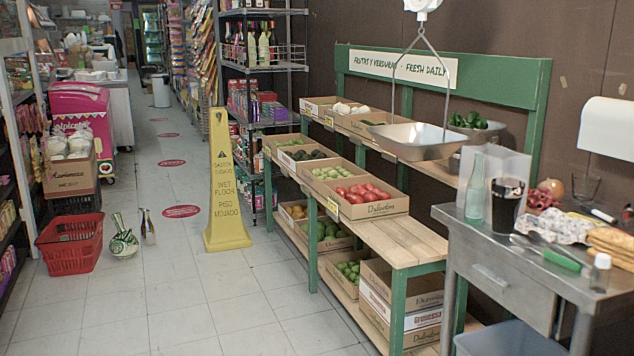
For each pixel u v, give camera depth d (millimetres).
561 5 1604
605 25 1466
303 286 2690
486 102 1997
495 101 1859
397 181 2766
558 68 1643
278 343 2204
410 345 1925
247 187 3659
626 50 1413
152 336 2257
